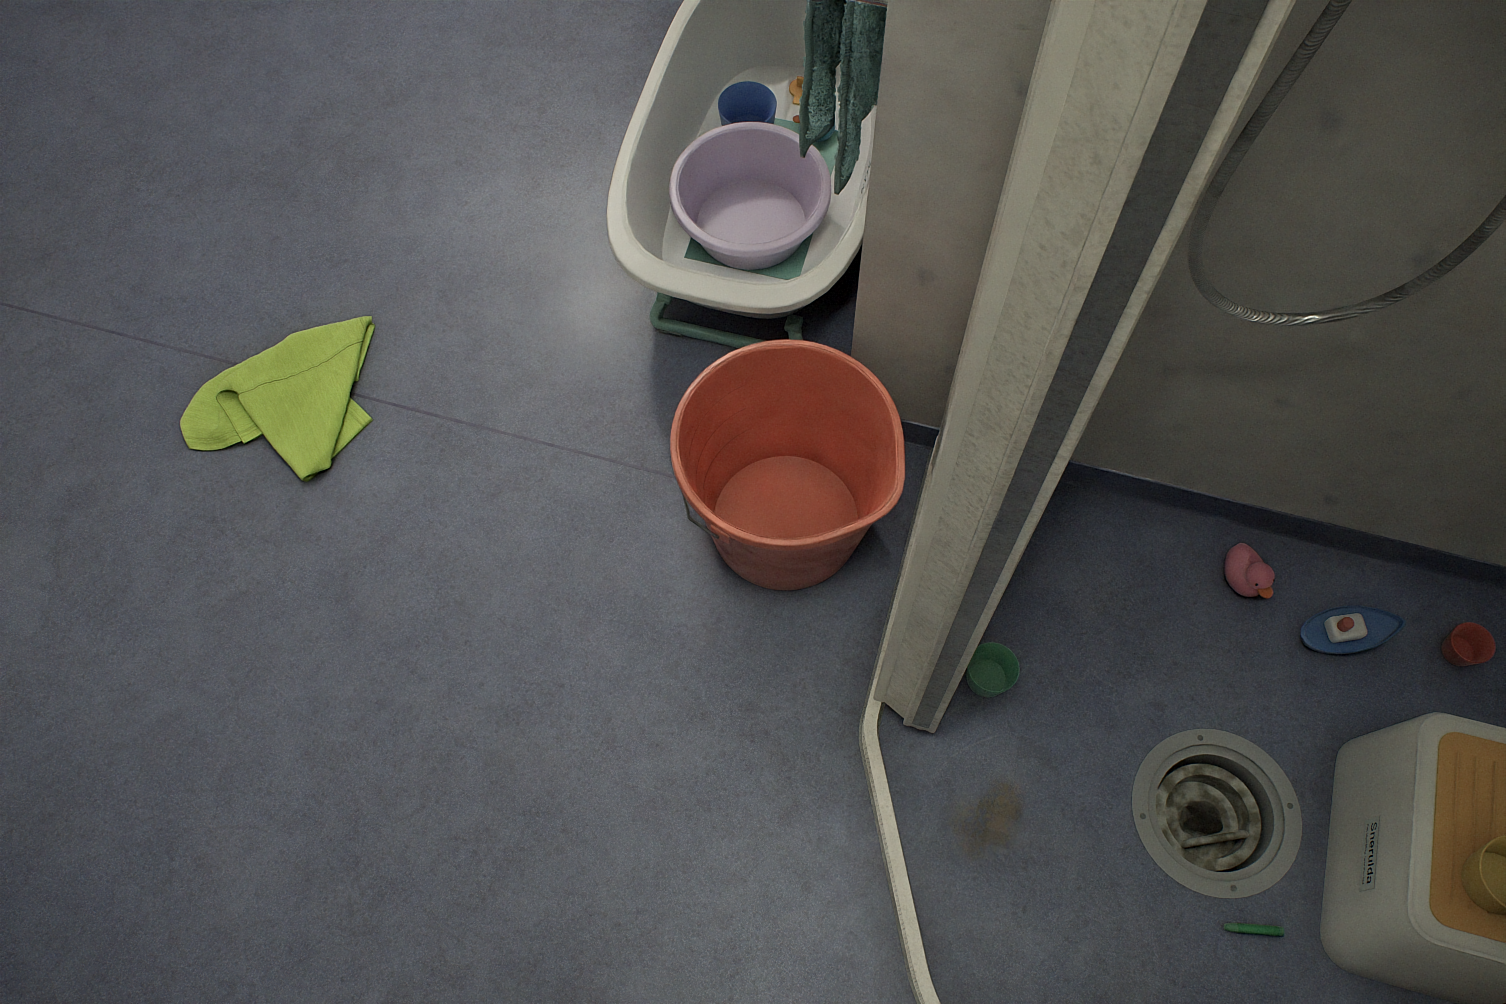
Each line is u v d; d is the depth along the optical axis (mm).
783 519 1699
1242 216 1163
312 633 1644
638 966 1460
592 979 1455
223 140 2008
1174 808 1614
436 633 1641
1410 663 1606
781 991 1446
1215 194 998
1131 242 608
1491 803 1332
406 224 1929
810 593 1656
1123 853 1516
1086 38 533
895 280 1415
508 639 1636
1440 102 985
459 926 1483
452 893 1499
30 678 1624
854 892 1493
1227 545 1677
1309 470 1524
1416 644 1616
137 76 2070
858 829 1524
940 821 1530
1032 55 1062
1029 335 729
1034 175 619
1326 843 1516
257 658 1631
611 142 1992
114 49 2097
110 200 1960
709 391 1532
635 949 1468
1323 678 1602
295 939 1480
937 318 1459
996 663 1611
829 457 1706
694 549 1686
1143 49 515
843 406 1589
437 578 1675
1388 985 1443
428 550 1693
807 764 1558
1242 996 1442
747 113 1933
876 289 1442
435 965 1464
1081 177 599
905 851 1514
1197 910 1486
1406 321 1229
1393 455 1443
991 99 1121
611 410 1781
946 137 1182
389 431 1773
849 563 1674
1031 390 760
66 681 1622
